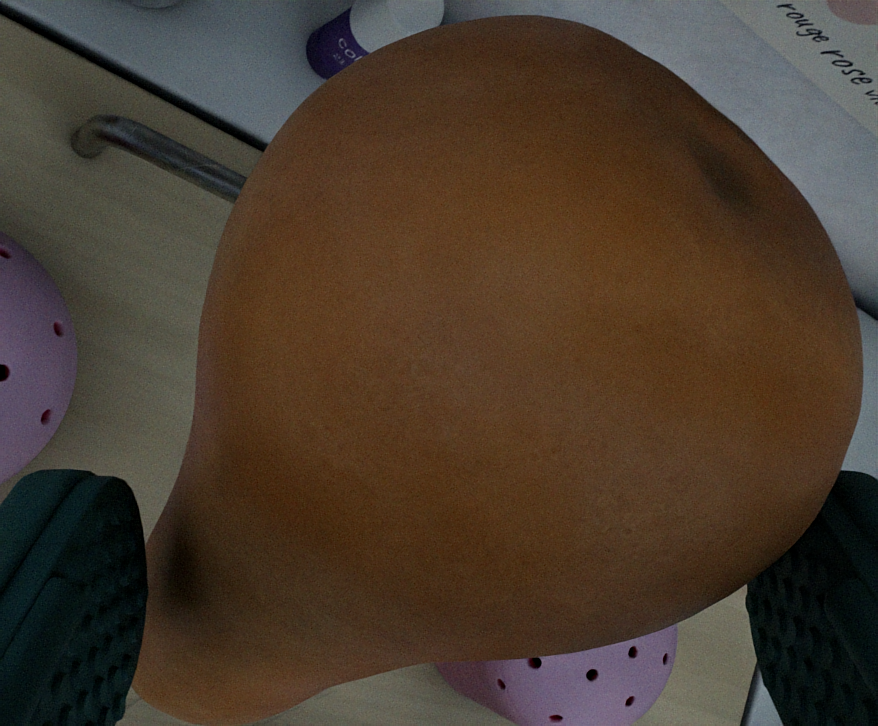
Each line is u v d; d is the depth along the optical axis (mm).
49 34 389
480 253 73
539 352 73
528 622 83
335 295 76
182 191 409
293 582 96
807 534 101
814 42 407
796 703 104
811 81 440
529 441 73
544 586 79
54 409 311
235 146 421
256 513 92
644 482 74
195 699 131
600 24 450
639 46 457
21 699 78
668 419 74
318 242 78
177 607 119
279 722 432
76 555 95
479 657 97
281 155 86
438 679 475
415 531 79
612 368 74
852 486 104
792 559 106
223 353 87
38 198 379
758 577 117
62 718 92
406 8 375
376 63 87
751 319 79
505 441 74
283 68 432
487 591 80
